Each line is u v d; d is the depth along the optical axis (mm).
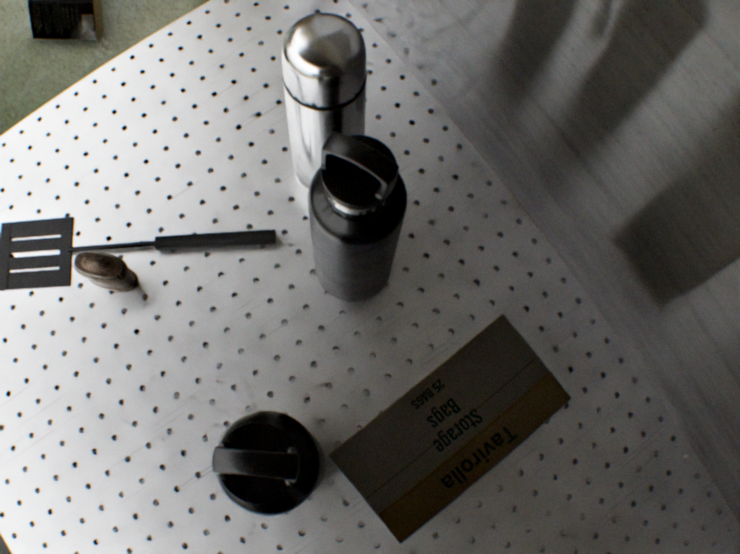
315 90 531
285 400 706
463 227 745
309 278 732
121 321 723
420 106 773
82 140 767
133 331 721
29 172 760
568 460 691
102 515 681
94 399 706
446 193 751
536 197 702
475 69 649
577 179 608
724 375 559
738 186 415
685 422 676
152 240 741
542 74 553
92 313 725
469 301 726
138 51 791
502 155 713
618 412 700
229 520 692
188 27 797
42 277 731
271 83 780
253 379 710
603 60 469
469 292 728
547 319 722
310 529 679
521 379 649
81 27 1558
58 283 730
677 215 500
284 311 725
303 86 532
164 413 703
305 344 717
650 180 507
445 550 673
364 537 677
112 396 706
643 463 689
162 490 686
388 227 529
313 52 513
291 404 705
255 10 801
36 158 763
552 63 530
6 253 737
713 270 495
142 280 732
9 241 740
